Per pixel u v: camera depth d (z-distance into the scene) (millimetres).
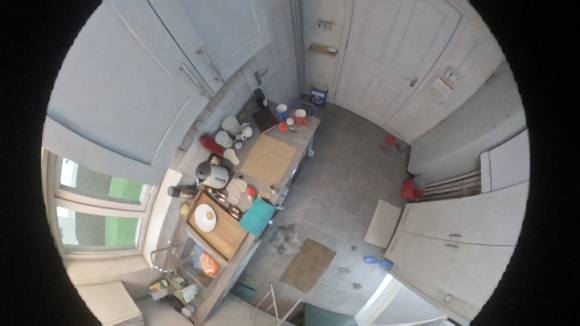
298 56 1383
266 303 1313
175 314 513
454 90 524
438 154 921
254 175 891
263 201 800
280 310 1256
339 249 1461
